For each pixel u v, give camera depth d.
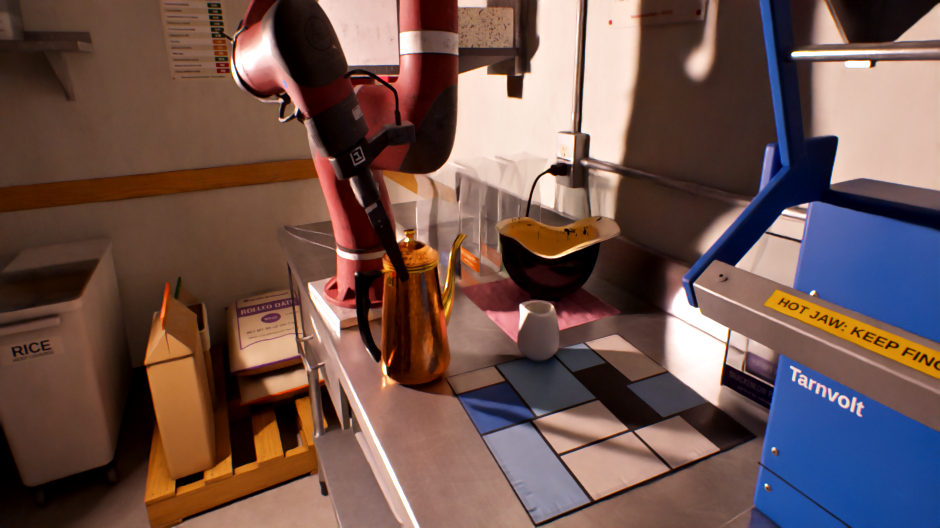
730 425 0.728
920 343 0.267
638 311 1.068
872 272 0.427
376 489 1.608
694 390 0.807
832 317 0.301
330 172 0.983
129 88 2.260
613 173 1.161
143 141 2.334
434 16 0.833
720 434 0.711
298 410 2.176
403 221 1.412
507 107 1.559
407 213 1.488
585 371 0.860
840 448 0.470
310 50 0.646
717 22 0.894
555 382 0.832
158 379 1.703
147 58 2.265
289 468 1.960
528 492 0.619
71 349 1.755
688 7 0.936
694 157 0.975
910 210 0.399
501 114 1.597
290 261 1.403
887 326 0.281
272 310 2.438
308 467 1.998
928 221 0.389
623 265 1.158
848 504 0.471
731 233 0.387
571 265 1.030
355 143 0.707
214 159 2.490
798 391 0.499
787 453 0.518
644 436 0.709
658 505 0.600
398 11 0.934
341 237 1.062
